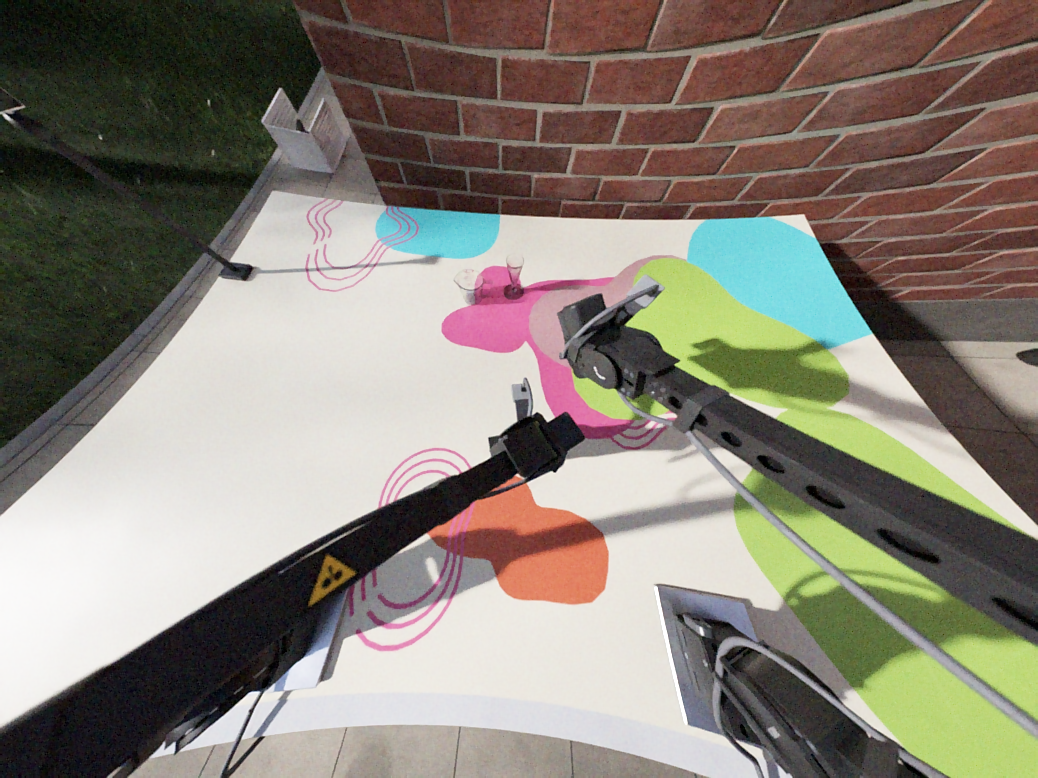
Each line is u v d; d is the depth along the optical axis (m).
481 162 0.946
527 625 0.524
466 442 0.658
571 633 0.521
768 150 0.891
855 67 0.773
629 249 0.935
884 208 1.054
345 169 2.333
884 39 0.746
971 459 0.672
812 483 0.207
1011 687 0.541
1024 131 0.915
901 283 1.342
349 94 0.849
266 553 0.568
